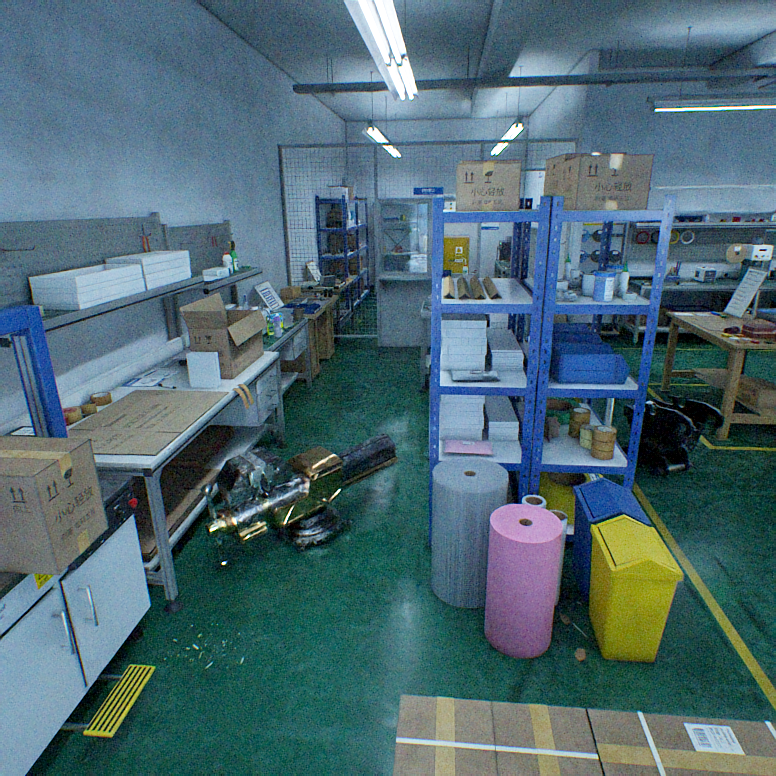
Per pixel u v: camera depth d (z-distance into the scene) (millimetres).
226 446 3687
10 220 2495
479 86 5804
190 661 2195
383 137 7493
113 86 3237
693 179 6867
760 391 4176
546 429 2979
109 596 2010
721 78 5567
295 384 5589
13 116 2500
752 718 1924
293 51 5692
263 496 2805
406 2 4352
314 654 2222
